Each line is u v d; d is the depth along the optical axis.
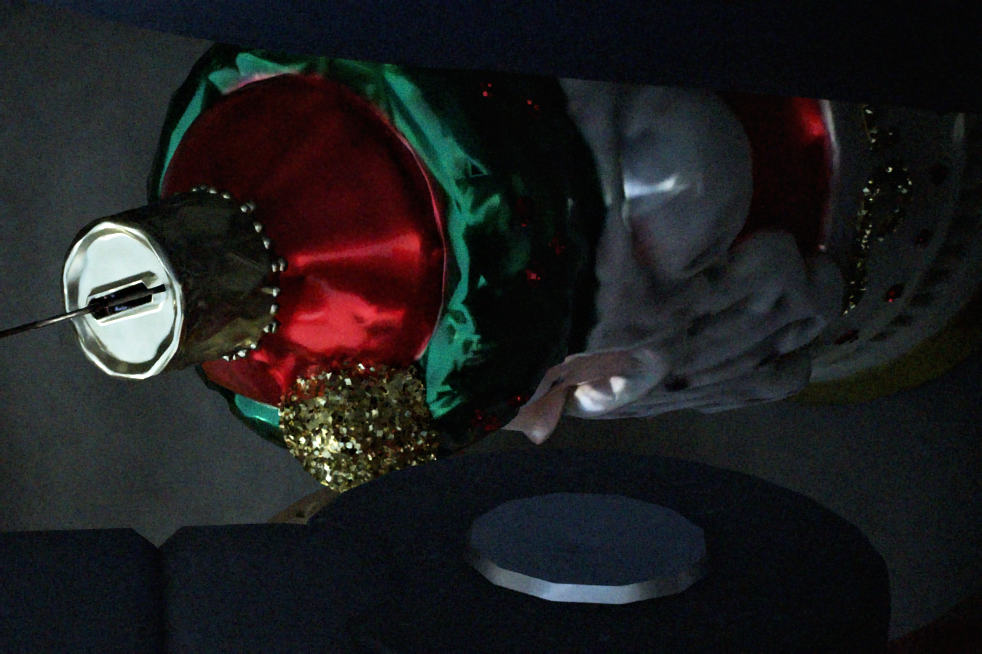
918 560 0.250
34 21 0.311
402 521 0.084
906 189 0.214
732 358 0.208
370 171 0.176
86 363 0.320
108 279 0.171
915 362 0.238
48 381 0.325
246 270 0.171
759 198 0.202
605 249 0.185
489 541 0.081
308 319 0.178
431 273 0.177
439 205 0.177
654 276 0.189
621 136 0.185
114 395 0.318
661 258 0.187
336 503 0.086
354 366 0.180
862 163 0.210
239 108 0.182
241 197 0.177
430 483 0.087
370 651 0.076
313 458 0.184
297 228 0.176
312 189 0.176
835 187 0.208
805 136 0.205
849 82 0.051
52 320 0.160
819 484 0.255
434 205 0.177
